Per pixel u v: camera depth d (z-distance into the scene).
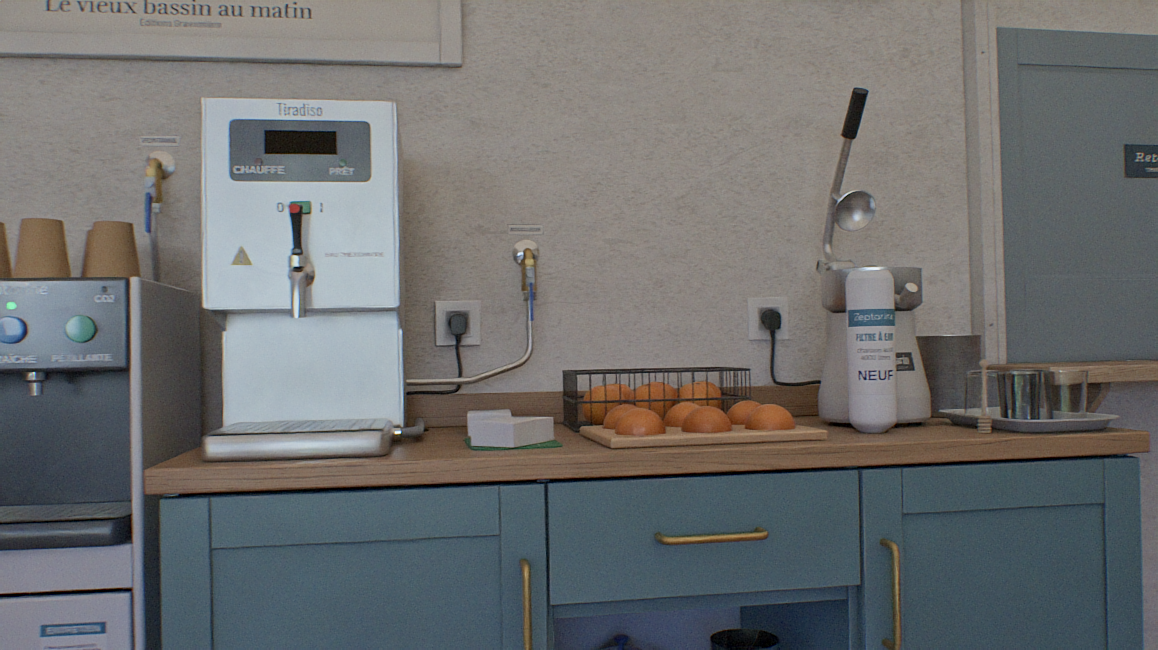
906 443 1.308
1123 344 1.938
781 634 1.578
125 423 1.425
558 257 1.781
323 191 1.329
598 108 1.800
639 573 1.248
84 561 1.273
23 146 1.633
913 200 1.901
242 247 1.309
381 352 1.459
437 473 1.203
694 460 1.258
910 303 1.535
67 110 1.646
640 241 1.807
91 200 1.649
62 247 1.361
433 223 1.745
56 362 1.268
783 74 1.862
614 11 1.810
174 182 1.672
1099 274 1.938
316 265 1.325
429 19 1.739
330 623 1.187
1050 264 1.920
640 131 1.812
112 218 1.654
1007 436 1.342
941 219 1.910
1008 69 1.910
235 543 1.165
